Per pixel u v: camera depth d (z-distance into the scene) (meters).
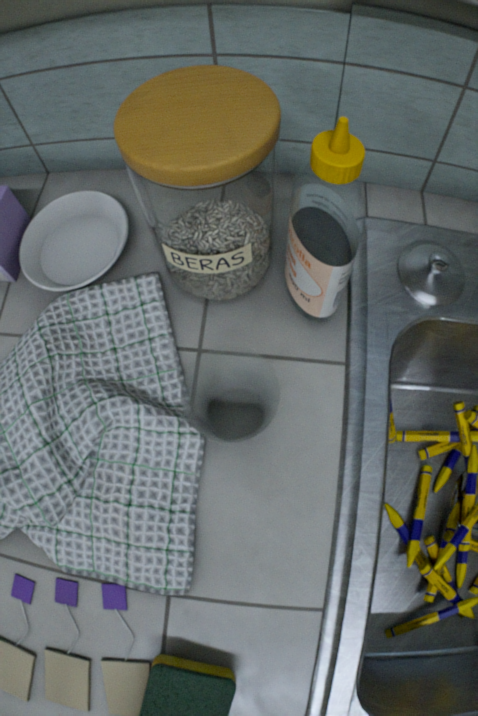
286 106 0.353
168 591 0.327
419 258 0.397
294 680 0.310
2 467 0.317
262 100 0.246
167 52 0.304
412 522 0.486
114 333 0.395
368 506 0.347
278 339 0.393
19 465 0.321
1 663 0.314
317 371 0.383
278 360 0.387
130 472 0.349
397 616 0.467
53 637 0.328
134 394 0.369
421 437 0.508
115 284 0.399
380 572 0.485
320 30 0.268
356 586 0.329
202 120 0.243
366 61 0.289
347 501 0.348
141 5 0.263
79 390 0.354
